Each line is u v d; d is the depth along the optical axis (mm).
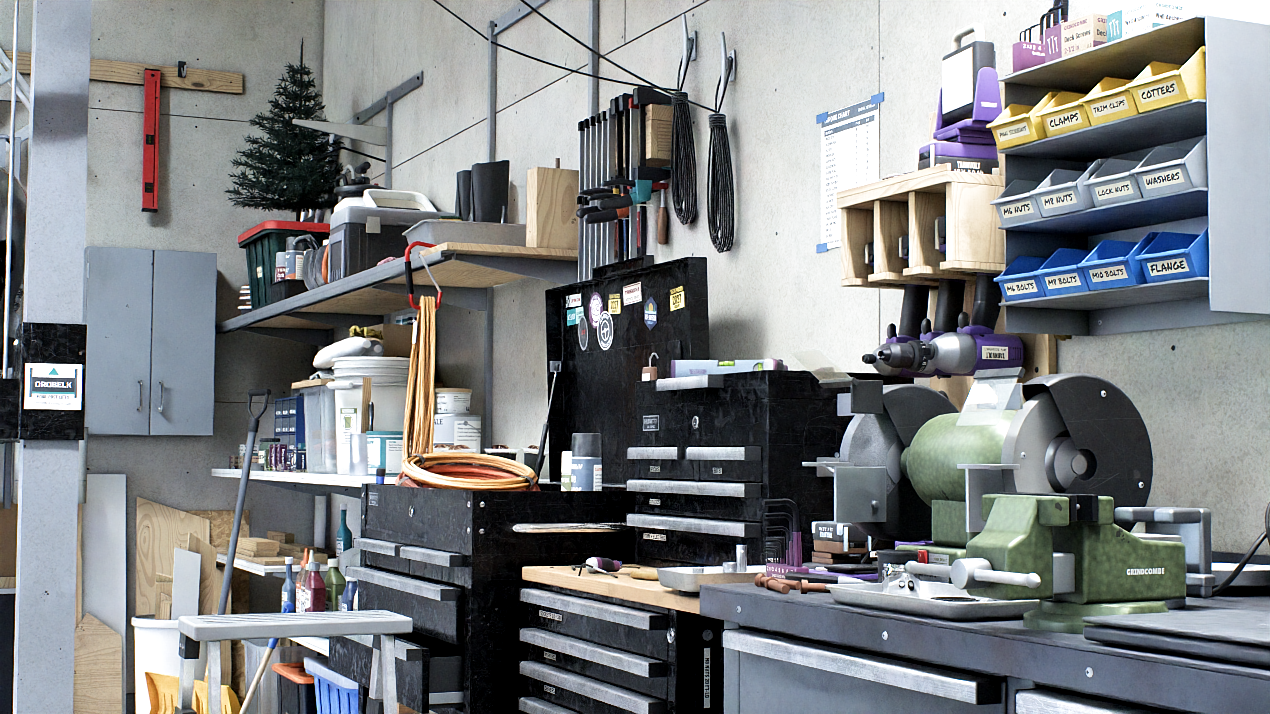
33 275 3852
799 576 2429
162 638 6472
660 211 4124
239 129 7232
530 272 4460
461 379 5536
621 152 4193
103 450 6926
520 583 3409
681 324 3737
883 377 3047
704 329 3613
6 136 6441
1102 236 2664
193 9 7174
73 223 3895
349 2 7017
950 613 1866
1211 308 2217
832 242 3423
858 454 2416
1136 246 2323
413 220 5360
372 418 5136
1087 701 1656
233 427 7157
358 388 5229
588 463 3528
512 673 3392
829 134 3447
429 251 4407
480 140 5438
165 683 6287
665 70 4178
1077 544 1762
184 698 3163
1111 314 2639
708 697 2744
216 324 7060
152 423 6764
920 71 3156
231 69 7230
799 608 2128
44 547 3833
